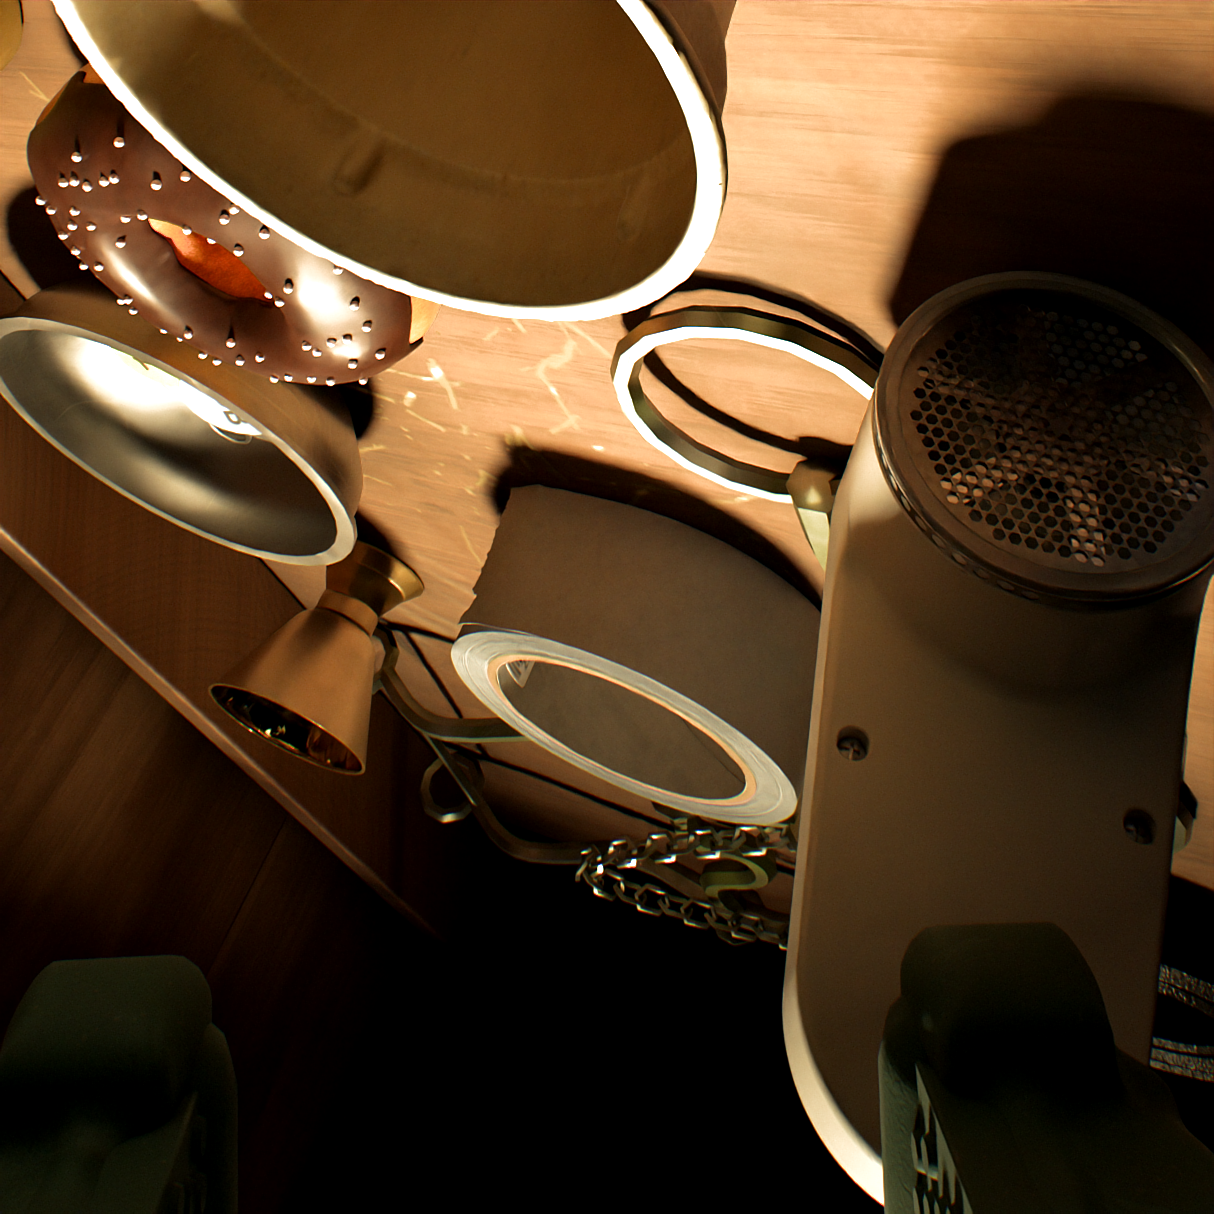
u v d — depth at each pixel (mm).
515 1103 865
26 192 466
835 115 293
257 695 566
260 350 375
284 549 503
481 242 223
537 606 435
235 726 622
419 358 440
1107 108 263
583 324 388
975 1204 108
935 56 271
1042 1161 112
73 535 548
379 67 236
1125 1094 121
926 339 291
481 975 833
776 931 628
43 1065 120
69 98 348
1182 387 284
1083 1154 114
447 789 750
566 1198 916
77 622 588
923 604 277
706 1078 1078
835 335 347
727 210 329
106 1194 111
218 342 382
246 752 628
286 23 230
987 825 261
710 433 403
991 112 275
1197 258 281
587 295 206
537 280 215
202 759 647
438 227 226
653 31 160
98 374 517
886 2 266
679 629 426
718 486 423
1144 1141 117
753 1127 1149
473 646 458
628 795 667
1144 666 278
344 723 527
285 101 230
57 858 583
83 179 347
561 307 209
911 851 258
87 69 355
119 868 609
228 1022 664
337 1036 728
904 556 275
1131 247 286
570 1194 920
